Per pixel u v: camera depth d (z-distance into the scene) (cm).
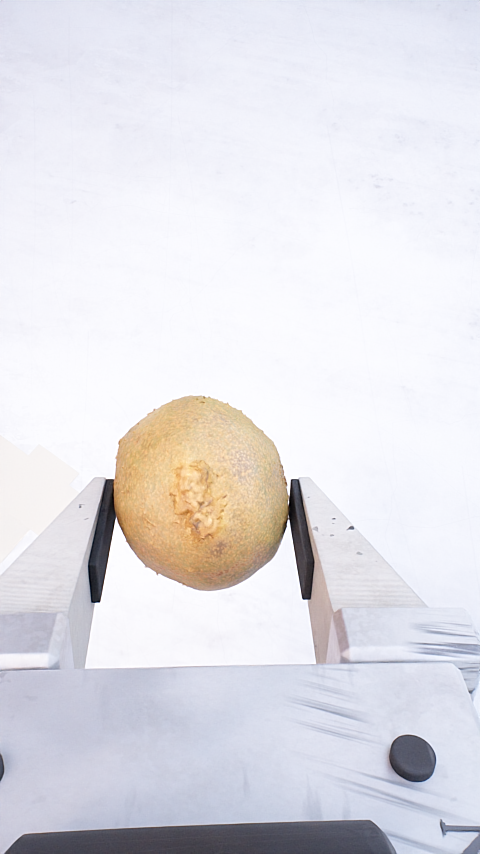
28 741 9.7
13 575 14.0
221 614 32.6
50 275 40.4
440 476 35.0
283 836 7.6
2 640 11.9
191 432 15.5
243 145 43.9
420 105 44.8
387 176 42.7
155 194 42.6
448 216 41.3
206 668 10.9
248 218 41.7
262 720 10.1
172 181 43.0
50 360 38.2
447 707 10.5
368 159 43.2
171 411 16.1
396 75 45.9
